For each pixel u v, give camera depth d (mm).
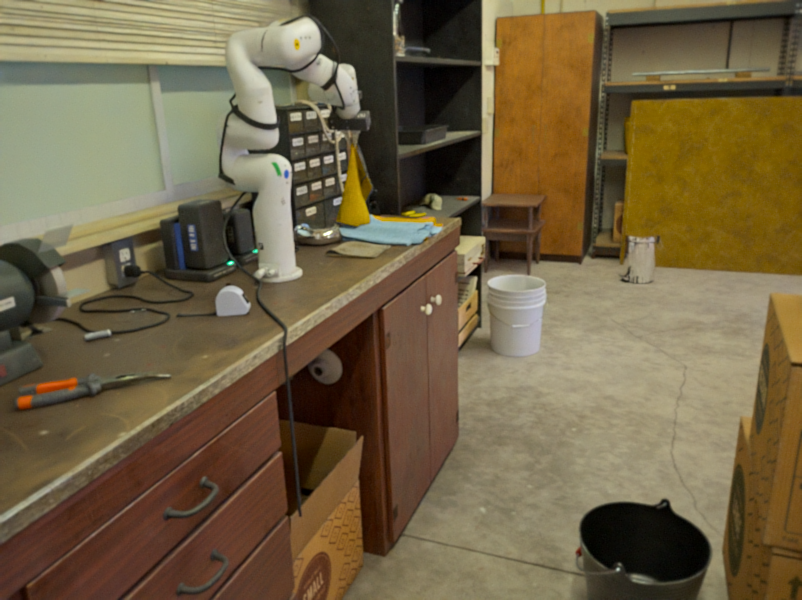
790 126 4522
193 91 2084
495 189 5264
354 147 2108
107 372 1177
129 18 1699
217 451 1156
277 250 1683
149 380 1137
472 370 3344
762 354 1644
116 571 953
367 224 2161
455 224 2357
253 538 1289
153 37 1789
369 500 1993
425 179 3748
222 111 2227
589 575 1729
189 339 1320
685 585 1597
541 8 5360
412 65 3040
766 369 1543
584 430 2733
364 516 2019
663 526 1864
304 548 1636
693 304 4190
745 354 3415
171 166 2019
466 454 2588
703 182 4791
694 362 3342
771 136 4575
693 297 4322
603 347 3571
